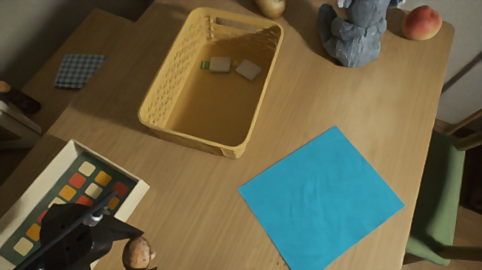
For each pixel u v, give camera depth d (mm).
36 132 919
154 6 798
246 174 597
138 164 609
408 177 590
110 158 616
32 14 1033
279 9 737
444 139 910
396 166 600
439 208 822
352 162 603
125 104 670
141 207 572
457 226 1229
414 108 655
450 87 1197
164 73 600
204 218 562
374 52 658
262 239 545
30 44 1068
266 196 577
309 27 759
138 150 622
